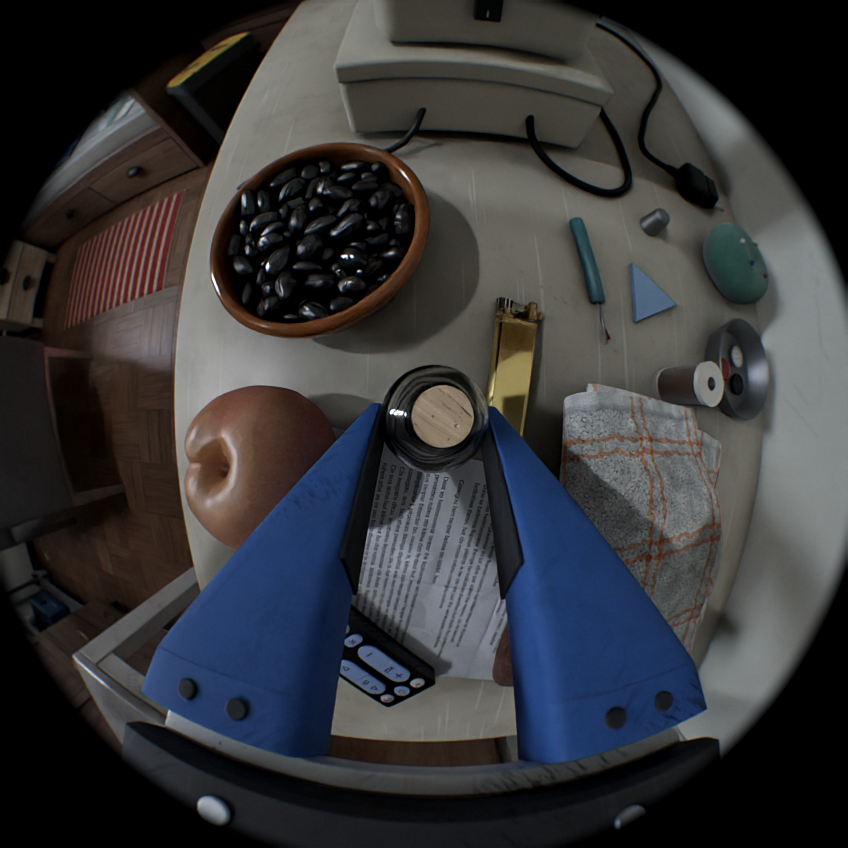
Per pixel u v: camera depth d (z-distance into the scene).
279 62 0.156
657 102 0.155
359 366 0.176
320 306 0.135
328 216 0.128
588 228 0.169
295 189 0.130
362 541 0.089
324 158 0.132
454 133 0.165
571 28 0.062
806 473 0.125
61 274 0.889
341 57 0.093
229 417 0.110
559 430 0.178
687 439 0.146
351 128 0.152
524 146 0.165
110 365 0.922
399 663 0.166
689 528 0.120
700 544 0.120
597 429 0.138
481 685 0.190
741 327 0.157
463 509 0.179
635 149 0.162
